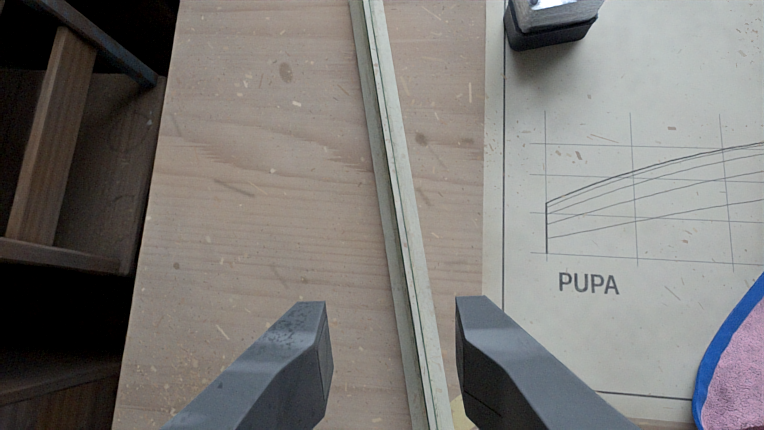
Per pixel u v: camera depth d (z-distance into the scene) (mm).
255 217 304
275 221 302
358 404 274
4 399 654
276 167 310
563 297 273
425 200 294
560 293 273
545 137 293
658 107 289
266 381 100
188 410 94
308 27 328
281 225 301
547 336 269
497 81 305
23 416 687
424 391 251
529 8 265
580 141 290
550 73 302
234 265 299
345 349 281
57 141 650
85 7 1022
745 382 246
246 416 92
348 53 321
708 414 249
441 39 315
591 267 275
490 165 294
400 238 269
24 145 864
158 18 1046
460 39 314
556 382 93
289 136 313
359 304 285
